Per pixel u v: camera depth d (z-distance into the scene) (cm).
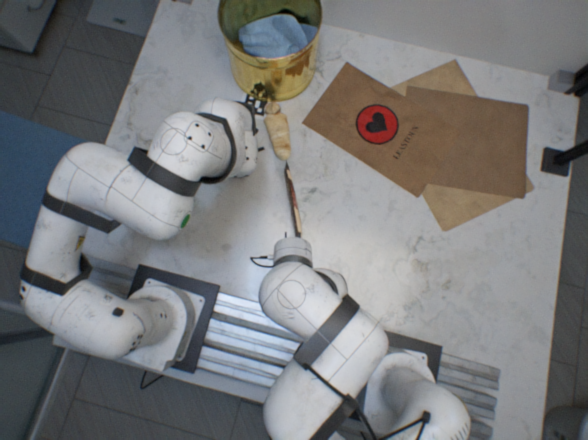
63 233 49.9
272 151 91.0
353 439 141.9
